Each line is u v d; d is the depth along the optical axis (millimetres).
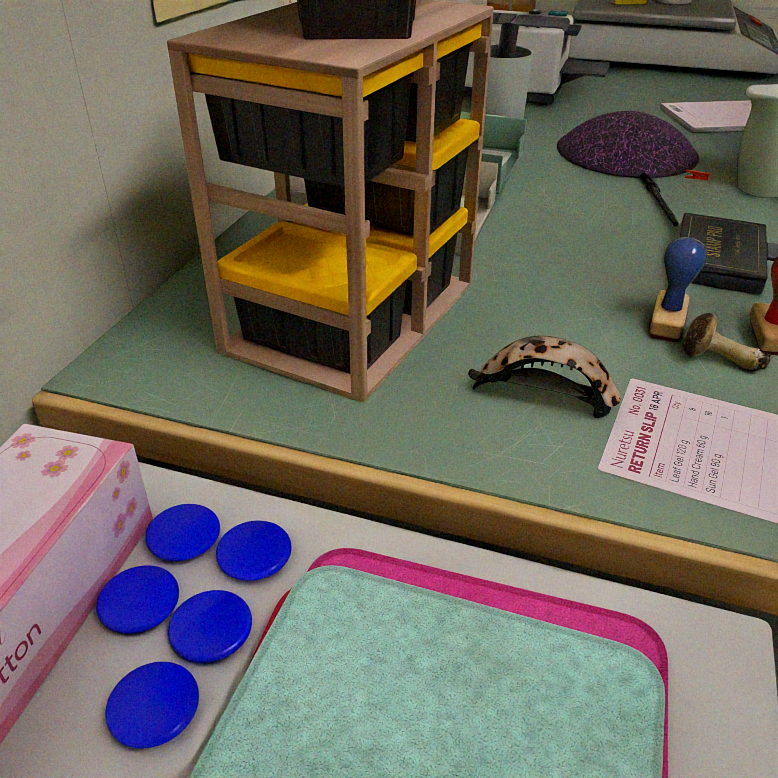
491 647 349
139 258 623
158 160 621
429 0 524
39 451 382
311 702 326
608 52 1192
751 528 420
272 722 319
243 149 461
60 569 342
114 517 381
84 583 363
